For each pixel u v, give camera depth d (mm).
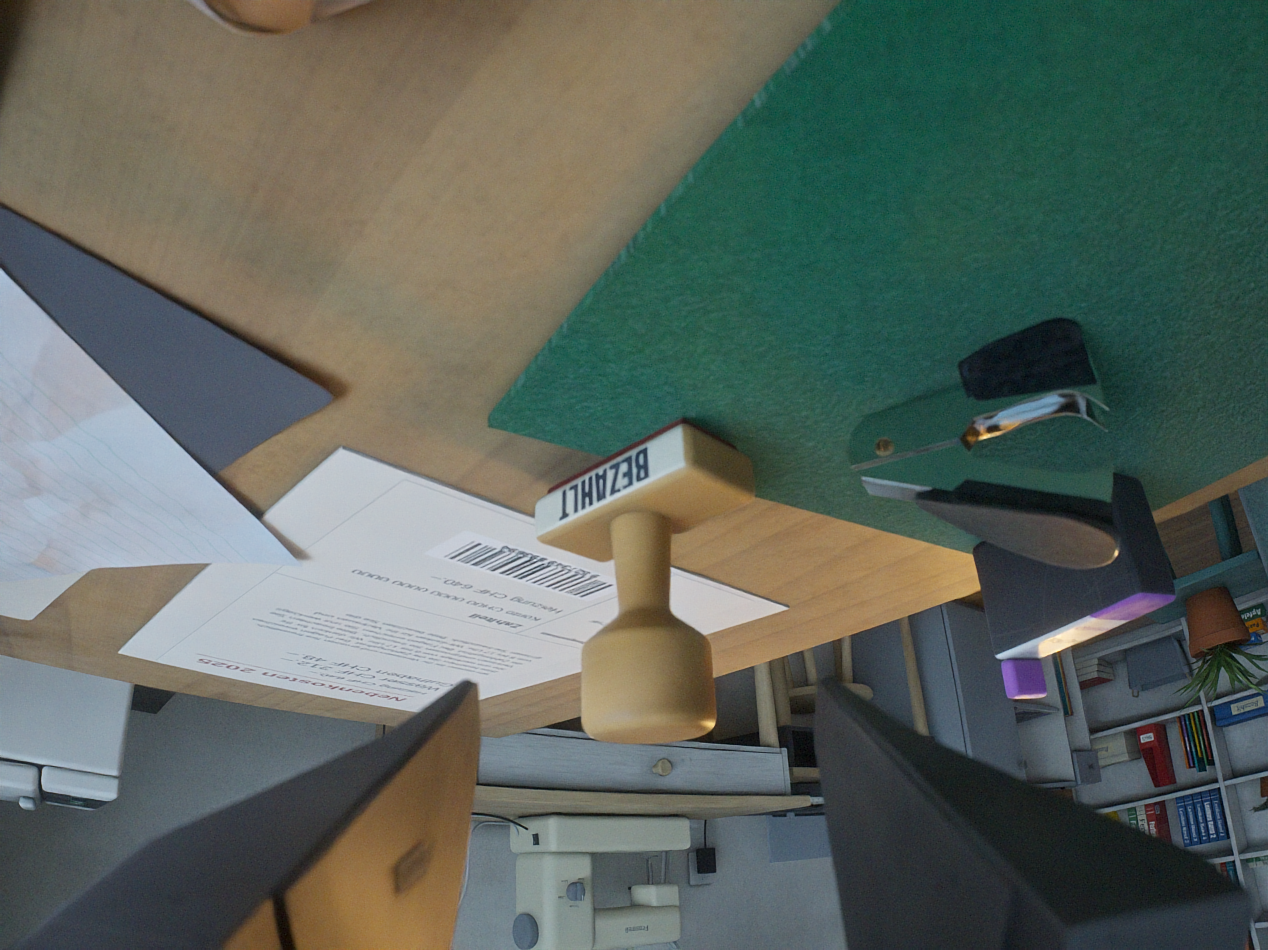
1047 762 2939
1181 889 54
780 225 134
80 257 130
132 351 158
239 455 202
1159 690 3479
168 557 263
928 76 105
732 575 299
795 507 239
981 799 78
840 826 111
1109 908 53
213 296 146
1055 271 144
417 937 92
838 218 132
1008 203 128
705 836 2004
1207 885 54
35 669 518
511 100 112
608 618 336
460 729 116
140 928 52
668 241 137
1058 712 2969
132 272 137
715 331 161
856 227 134
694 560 284
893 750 94
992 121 112
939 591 331
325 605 311
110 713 547
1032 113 110
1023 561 247
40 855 1067
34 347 151
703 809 1485
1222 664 1319
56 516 223
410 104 111
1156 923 51
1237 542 1439
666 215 131
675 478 182
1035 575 241
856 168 122
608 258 145
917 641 2566
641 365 170
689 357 168
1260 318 154
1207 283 144
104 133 107
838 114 112
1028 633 240
